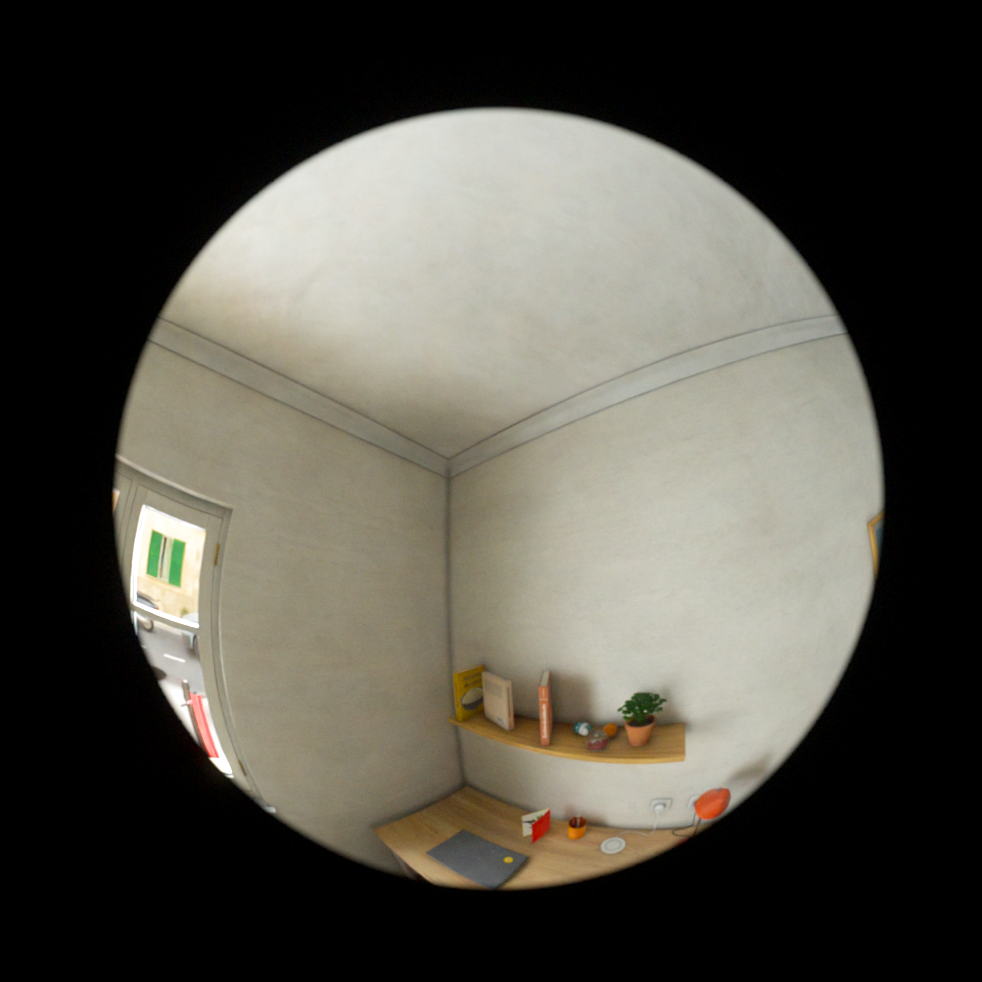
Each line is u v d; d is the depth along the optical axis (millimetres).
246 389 539
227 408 470
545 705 568
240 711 240
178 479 290
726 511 549
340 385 777
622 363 779
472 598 1087
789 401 399
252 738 212
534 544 973
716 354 613
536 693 754
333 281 399
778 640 301
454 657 1046
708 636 478
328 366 678
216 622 337
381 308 533
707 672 432
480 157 156
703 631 494
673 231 264
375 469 1040
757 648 347
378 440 1078
